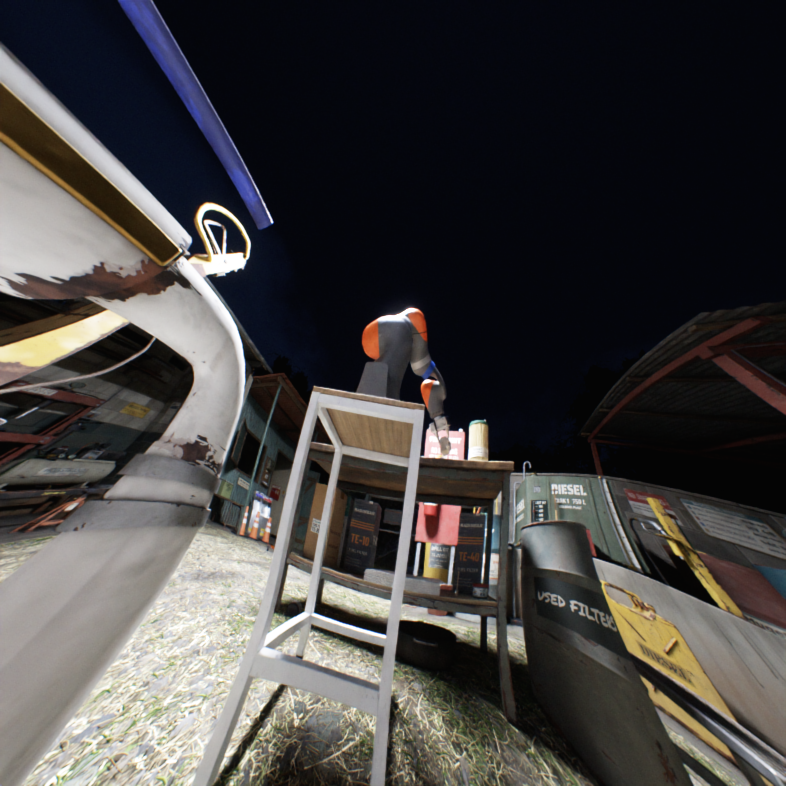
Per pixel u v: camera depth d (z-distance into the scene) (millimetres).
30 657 137
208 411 195
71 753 583
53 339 962
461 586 1261
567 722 866
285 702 617
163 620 924
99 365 4455
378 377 908
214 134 209
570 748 843
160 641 821
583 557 1006
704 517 3266
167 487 164
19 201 120
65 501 4115
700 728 1669
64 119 131
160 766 528
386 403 792
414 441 736
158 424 4918
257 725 566
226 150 215
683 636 1974
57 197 123
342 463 1420
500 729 748
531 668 992
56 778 552
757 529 3209
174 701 619
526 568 1125
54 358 962
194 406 191
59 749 602
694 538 3190
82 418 4351
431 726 656
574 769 786
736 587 2647
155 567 159
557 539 1052
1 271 129
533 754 731
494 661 1152
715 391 2999
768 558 3113
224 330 204
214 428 198
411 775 541
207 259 1379
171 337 173
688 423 3446
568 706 868
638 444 3768
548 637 939
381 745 439
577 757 825
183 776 507
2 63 124
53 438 4006
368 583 1108
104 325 1033
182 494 169
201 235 1296
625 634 1805
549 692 911
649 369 2864
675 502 3356
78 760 574
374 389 887
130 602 153
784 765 886
